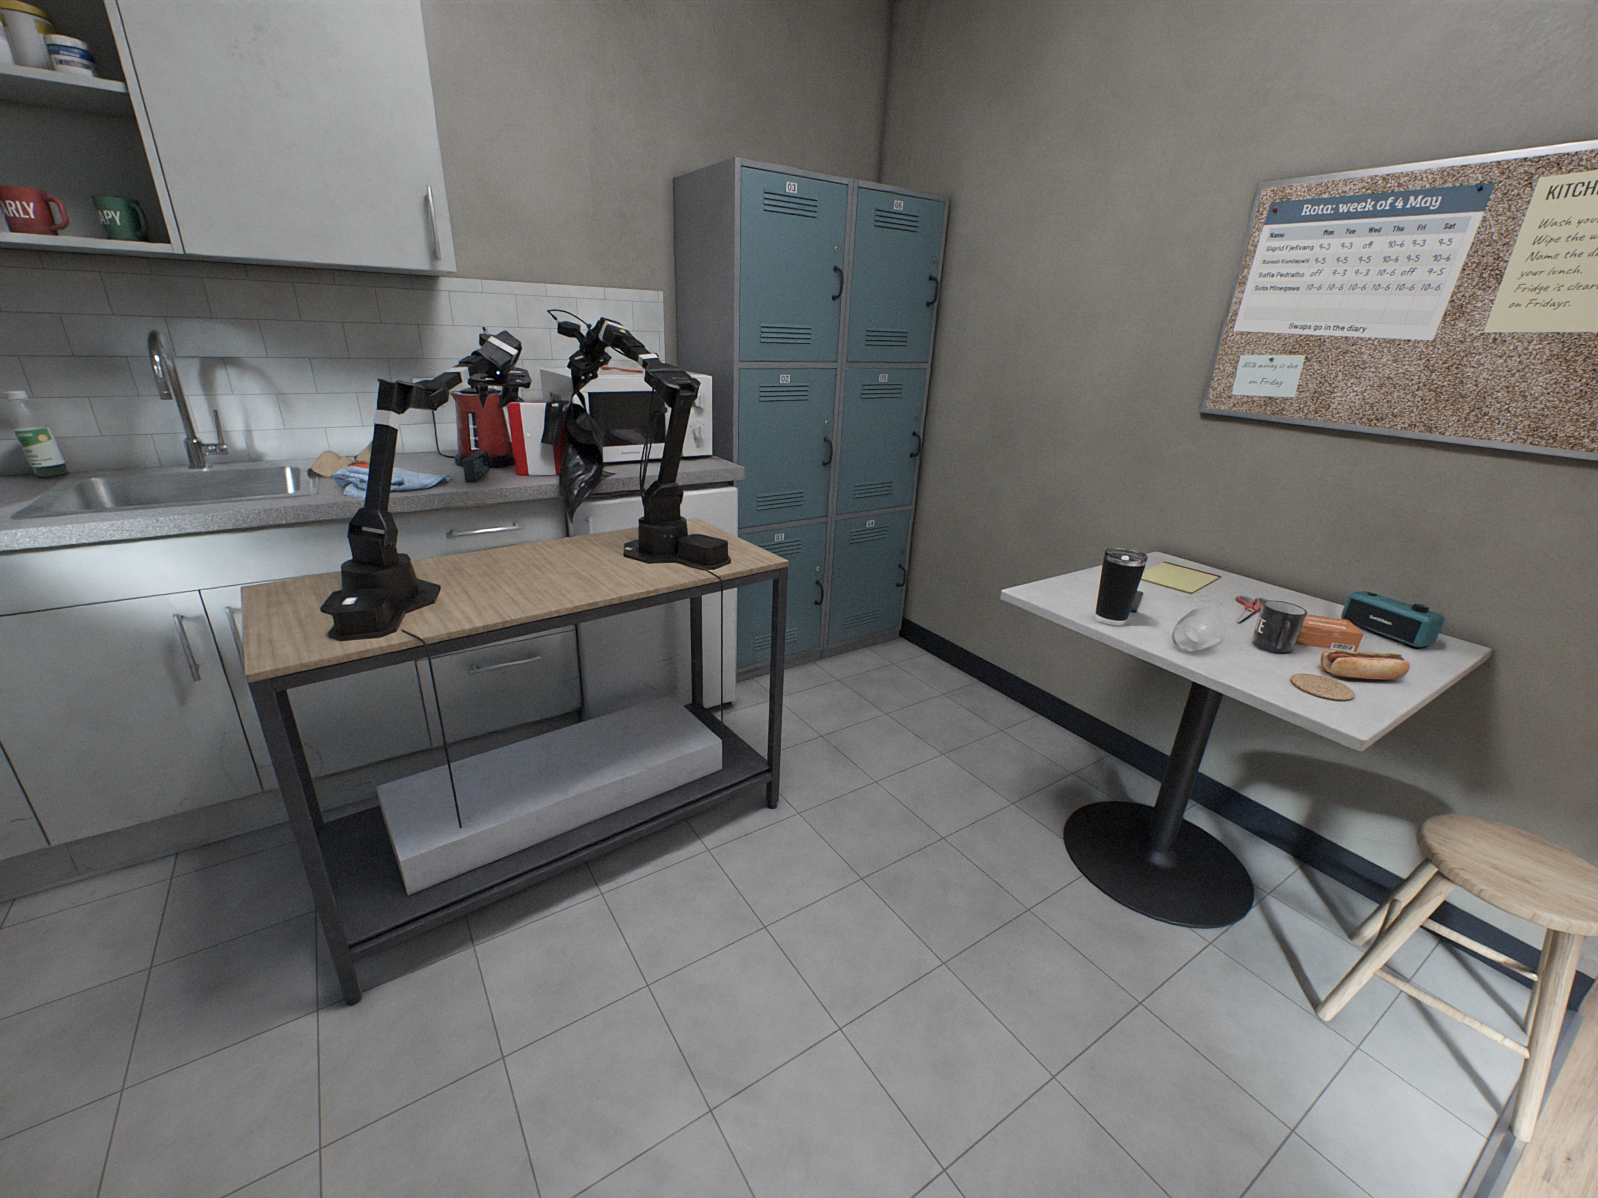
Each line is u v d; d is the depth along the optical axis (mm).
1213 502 1946
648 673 2275
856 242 2338
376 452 1340
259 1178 1127
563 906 1669
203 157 1509
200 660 1616
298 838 1236
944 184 2532
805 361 2390
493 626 1327
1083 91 2043
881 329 2517
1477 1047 1422
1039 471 2412
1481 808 1578
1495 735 1535
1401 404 1551
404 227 1745
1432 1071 1371
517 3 1972
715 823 1965
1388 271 1528
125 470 1825
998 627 2701
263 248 1613
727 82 2356
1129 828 1988
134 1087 1249
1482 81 1374
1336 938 1670
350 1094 1252
